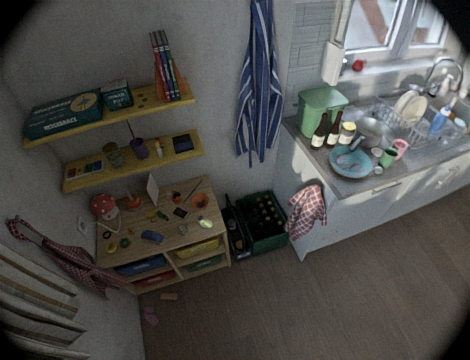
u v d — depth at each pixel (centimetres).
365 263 173.9
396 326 144.7
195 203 141.5
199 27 90.9
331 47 109.3
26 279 55.1
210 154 145.7
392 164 114.3
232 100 122.0
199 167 151.2
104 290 121.3
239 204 193.1
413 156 116.8
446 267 165.3
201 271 171.7
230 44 100.0
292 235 143.9
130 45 87.7
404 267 169.2
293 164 144.2
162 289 170.3
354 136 123.4
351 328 147.3
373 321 148.5
